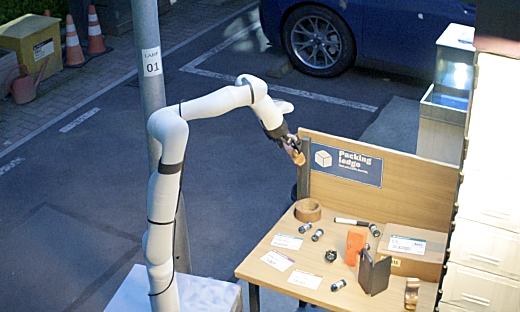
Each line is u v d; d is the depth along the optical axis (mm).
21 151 4785
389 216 2426
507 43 1317
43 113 5336
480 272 1622
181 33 6891
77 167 4570
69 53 6169
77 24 6766
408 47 5236
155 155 2378
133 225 3969
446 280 1689
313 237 2381
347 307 2072
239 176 4433
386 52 5365
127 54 6420
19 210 4111
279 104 2136
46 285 3479
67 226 3961
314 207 2530
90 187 4343
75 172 4512
